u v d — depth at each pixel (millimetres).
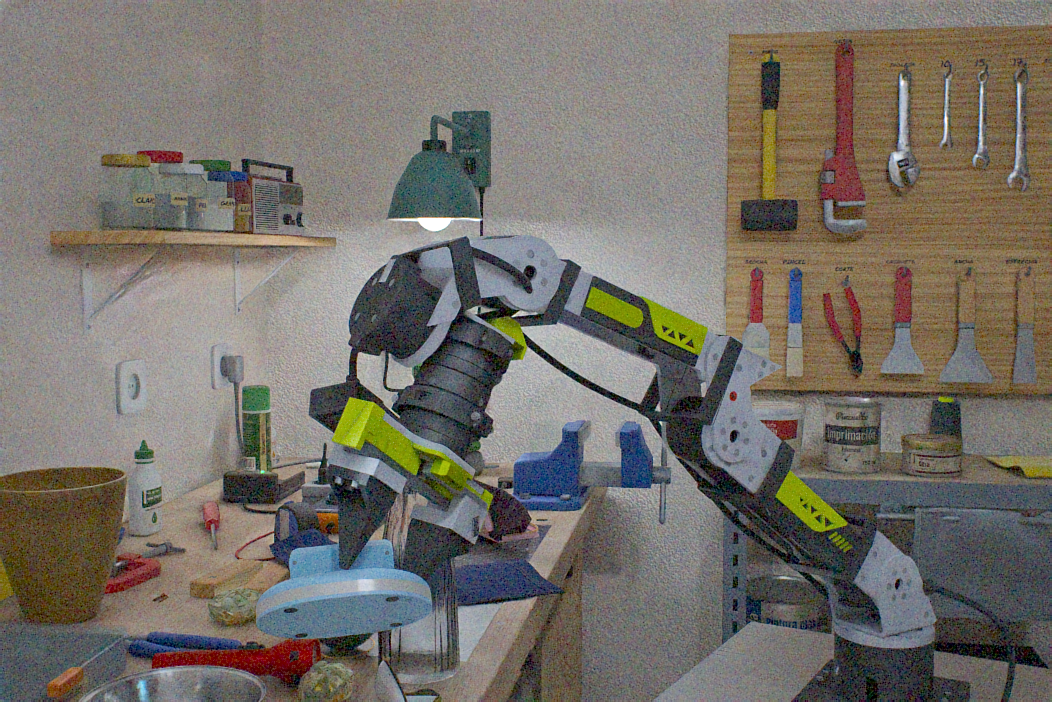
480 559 1569
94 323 1741
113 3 1785
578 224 2283
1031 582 1845
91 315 1714
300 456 2411
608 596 2329
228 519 1812
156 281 1931
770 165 2136
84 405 1717
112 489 1290
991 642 2217
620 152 2260
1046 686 1218
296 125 2359
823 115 2165
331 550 822
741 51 2180
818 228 2182
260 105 2355
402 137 2326
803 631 1396
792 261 2194
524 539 1679
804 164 2177
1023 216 2123
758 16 2200
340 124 2345
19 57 1549
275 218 2155
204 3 2097
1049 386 2137
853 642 1130
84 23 1705
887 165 2154
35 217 1589
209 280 2130
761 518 1076
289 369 2400
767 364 1011
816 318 2195
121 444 1824
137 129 1863
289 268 2384
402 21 2309
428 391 844
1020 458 2063
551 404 2318
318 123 2352
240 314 2259
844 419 1985
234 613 1283
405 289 824
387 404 2372
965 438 2197
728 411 985
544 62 2270
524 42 2274
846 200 2115
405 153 2328
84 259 1705
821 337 2196
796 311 2154
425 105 2314
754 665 1281
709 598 2297
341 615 808
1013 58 2105
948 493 1921
